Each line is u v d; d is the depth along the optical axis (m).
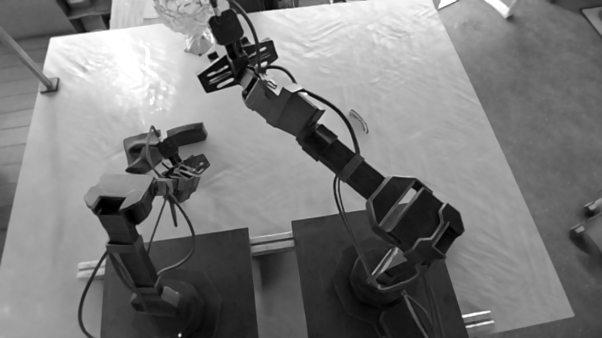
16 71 2.471
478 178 1.090
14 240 1.003
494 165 1.110
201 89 1.244
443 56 1.312
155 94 1.235
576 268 1.855
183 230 1.018
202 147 1.140
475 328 0.864
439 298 0.891
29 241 1.002
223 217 1.035
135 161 1.103
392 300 0.826
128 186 0.586
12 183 2.080
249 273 0.919
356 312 0.868
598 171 2.112
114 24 1.544
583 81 2.423
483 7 2.750
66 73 1.280
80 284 0.950
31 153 1.131
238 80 0.624
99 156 1.126
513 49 2.552
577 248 1.903
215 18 0.554
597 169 2.118
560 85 2.406
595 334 1.710
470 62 2.494
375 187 0.536
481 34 2.618
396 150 1.134
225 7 1.587
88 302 0.929
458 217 0.518
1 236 1.935
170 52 1.322
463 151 1.132
